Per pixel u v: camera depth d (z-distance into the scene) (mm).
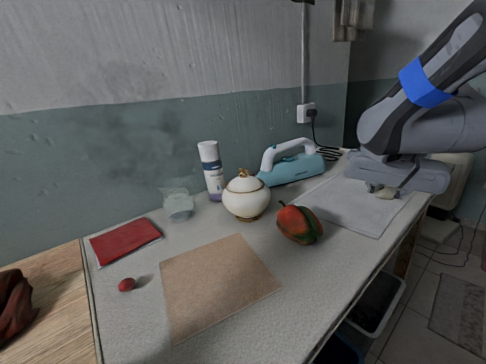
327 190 606
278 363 236
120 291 345
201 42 562
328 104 1022
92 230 516
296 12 741
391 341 927
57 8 384
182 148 607
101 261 402
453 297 1078
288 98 831
